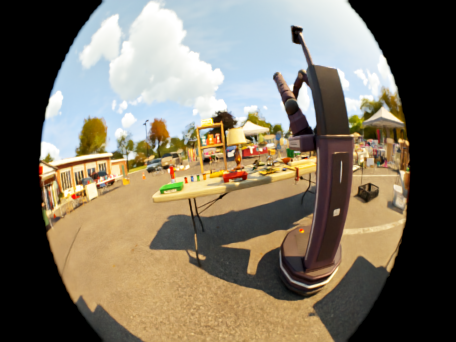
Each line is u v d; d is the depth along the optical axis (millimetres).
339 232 415
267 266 930
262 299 629
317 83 375
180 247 1348
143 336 232
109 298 352
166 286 779
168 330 377
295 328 303
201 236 1558
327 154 409
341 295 278
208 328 452
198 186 997
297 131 637
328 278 412
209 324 484
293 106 615
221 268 1015
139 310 442
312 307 378
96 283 374
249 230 1543
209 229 1706
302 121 600
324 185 439
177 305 613
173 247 1343
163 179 6801
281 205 1988
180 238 1531
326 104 378
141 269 903
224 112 34778
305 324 289
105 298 313
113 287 505
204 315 555
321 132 430
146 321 376
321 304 350
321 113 404
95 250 834
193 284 840
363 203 959
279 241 1202
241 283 819
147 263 1014
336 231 422
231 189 918
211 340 361
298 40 481
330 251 444
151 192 4176
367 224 597
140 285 700
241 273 924
